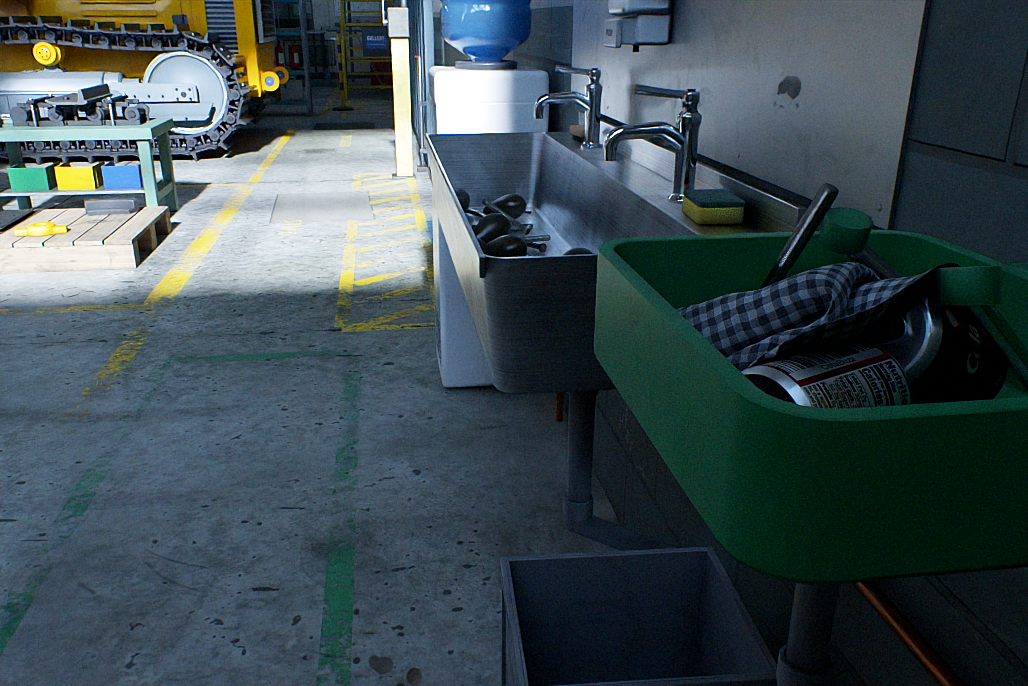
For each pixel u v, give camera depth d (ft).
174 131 23.794
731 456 1.355
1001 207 2.378
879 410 1.250
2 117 16.210
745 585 4.275
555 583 3.909
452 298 8.595
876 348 1.593
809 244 2.289
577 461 4.076
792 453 1.259
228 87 23.403
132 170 16.055
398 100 20.588
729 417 1.350
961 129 2.526
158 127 15.899
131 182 16.129
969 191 2.505
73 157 23.684
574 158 5.948
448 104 7.922
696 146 4.232
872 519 1.291
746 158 3.972
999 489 1.304
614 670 4.120
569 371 3.589
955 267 1.524
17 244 13.020
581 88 7.109
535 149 7.080
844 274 1.640
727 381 1.354
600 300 2.130
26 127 15.449
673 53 4.876
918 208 2.747
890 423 1.233
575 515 4.167
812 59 3.328
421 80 21.357
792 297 1.622
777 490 1.291
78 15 23.540
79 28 22.229
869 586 2.945
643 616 4.020
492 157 7.056
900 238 2.294
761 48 3.763
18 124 15.582
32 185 15.905
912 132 2.759
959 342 1.621
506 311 3.426
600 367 3.601
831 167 3.227
